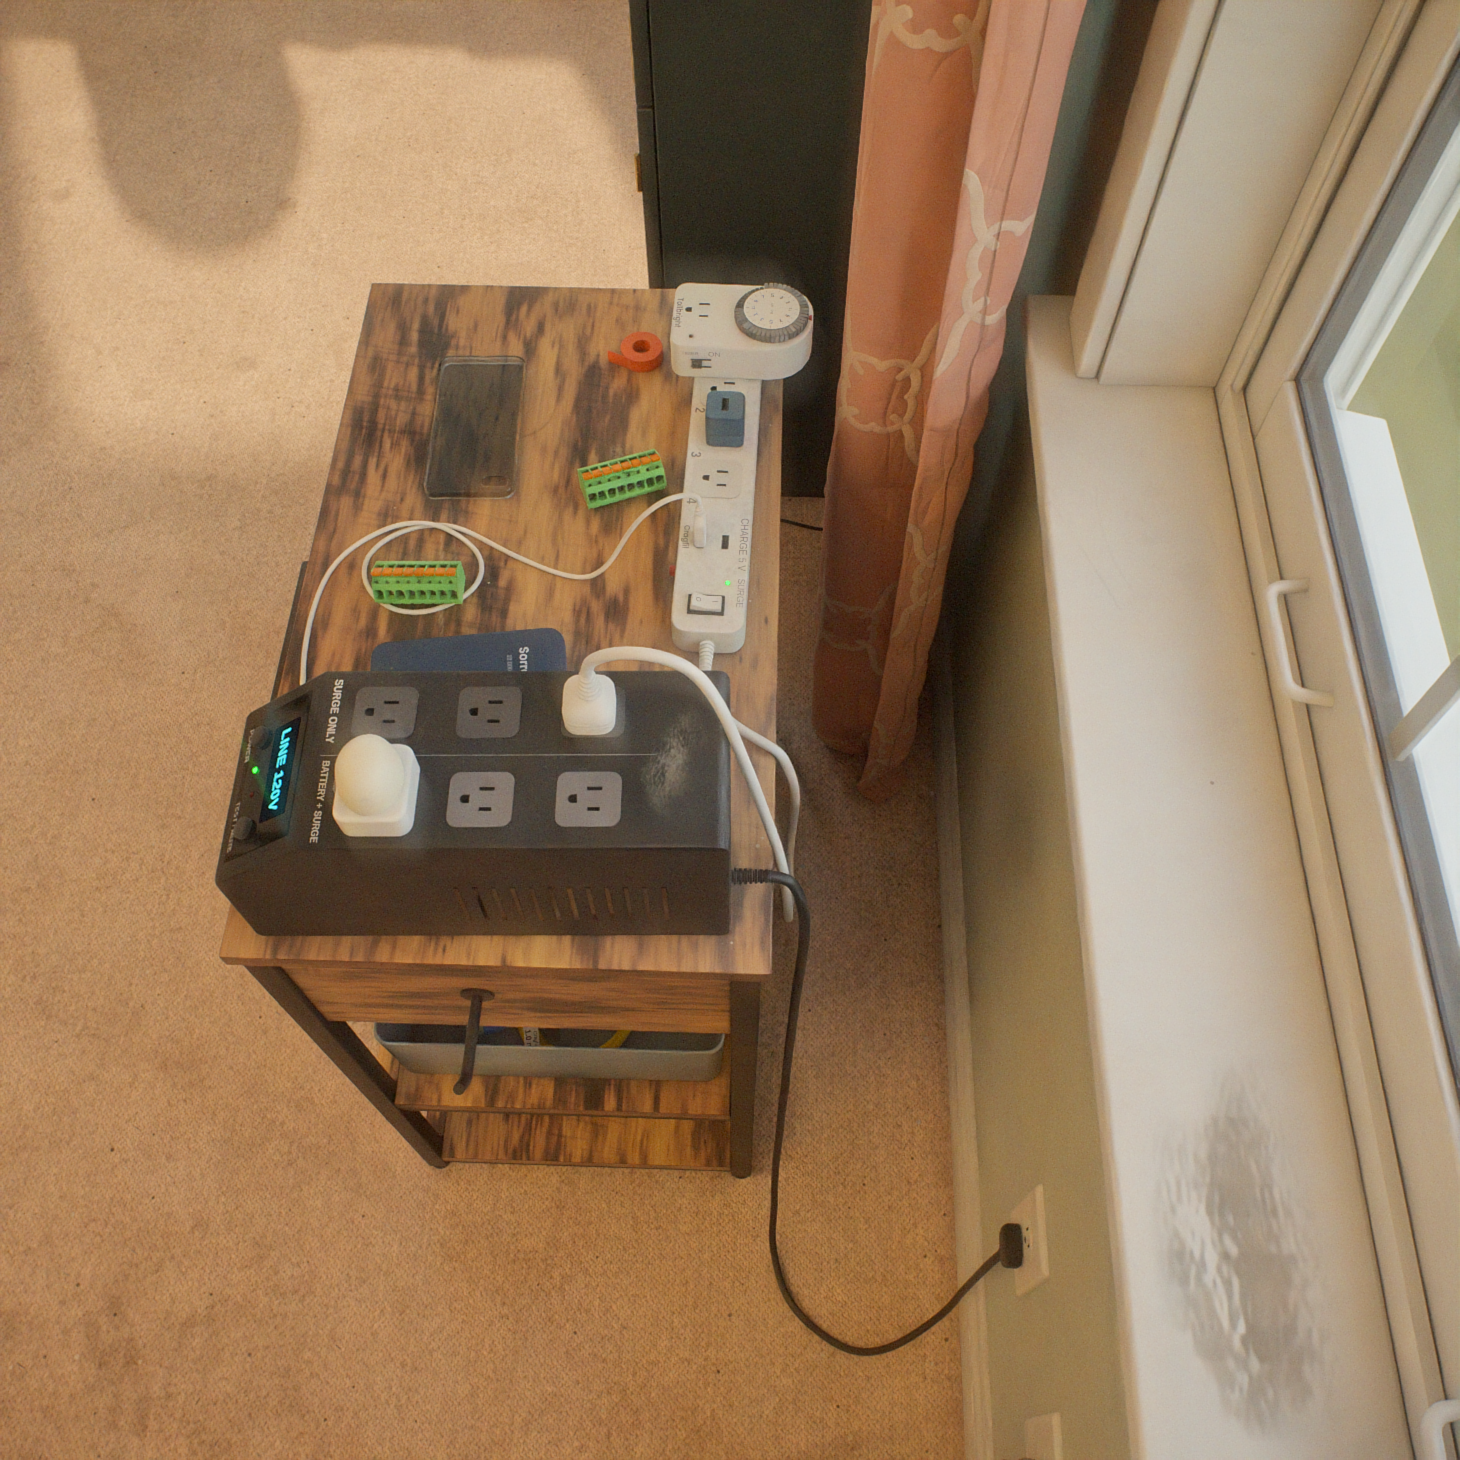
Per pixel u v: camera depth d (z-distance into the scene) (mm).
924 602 1229
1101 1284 881
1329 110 763
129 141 2240
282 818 761
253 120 2265
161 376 1986
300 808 754
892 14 803
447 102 2287
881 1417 1320
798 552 1828
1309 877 771
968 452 1072
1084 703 829
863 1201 1419
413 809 745
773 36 1282
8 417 1948
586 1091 1201
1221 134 779
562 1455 1305
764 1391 1332
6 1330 1360
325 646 972
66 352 2009
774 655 967
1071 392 953
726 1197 1421
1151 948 753
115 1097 1473
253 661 1745
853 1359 1346
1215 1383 646
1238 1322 659
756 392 1049
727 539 982
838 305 1569
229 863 781
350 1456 1305
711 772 764
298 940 864
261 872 769
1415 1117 662
